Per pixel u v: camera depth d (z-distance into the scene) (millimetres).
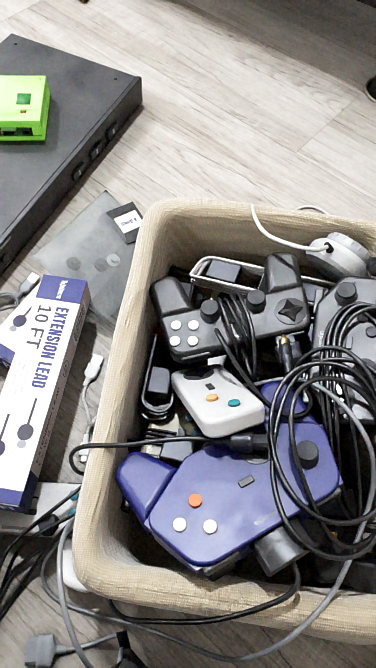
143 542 508
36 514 496
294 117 848
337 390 411
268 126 835
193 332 463
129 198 747
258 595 351
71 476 551
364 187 777
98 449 396
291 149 811
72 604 490
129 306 460
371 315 435
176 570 381
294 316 455
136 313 459
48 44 918
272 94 875
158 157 791
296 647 483
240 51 930
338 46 949
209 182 769
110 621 487
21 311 605
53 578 503
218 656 404
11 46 832
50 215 726
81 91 785
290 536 348
